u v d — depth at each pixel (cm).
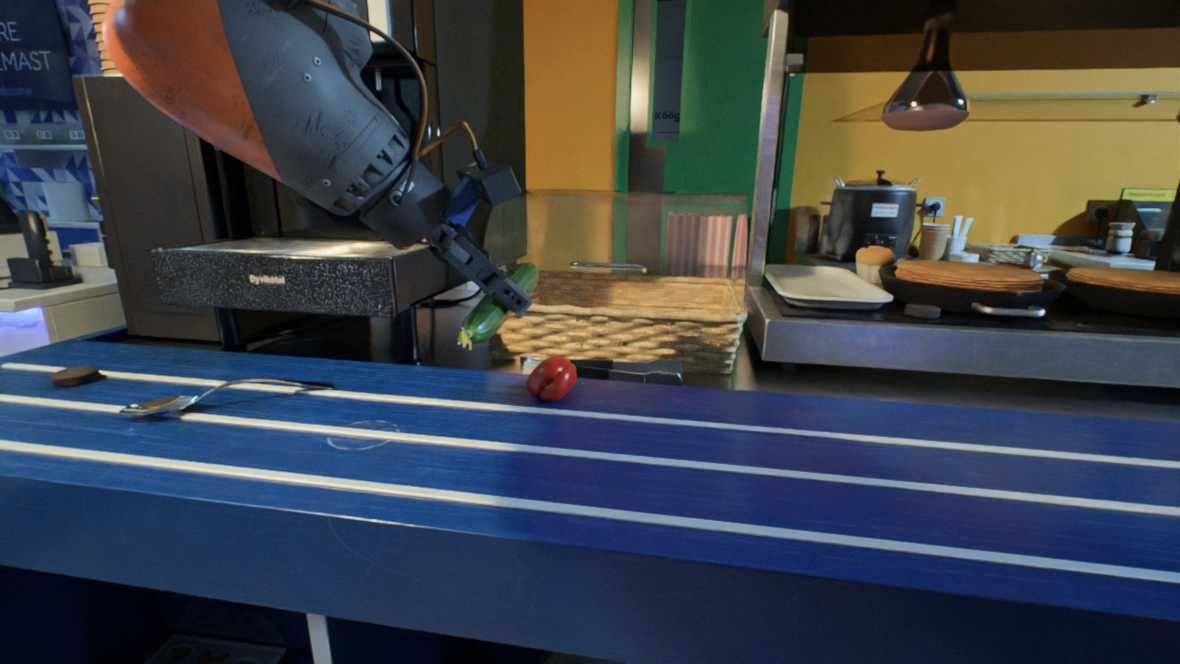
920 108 85.5
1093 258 209.4
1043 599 34.9
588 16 262.6
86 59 312.2
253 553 44.9
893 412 63.1
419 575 42.5
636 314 78.4
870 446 54.9
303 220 86.1
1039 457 53.2
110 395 64.4
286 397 64.6
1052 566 37.7
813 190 266.1
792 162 263.3
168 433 55.3
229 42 38.0
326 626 49.9
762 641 38.8
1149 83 232.8
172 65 38.0
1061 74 237.1
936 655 36.8
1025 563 37.9
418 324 105.1
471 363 83.6
